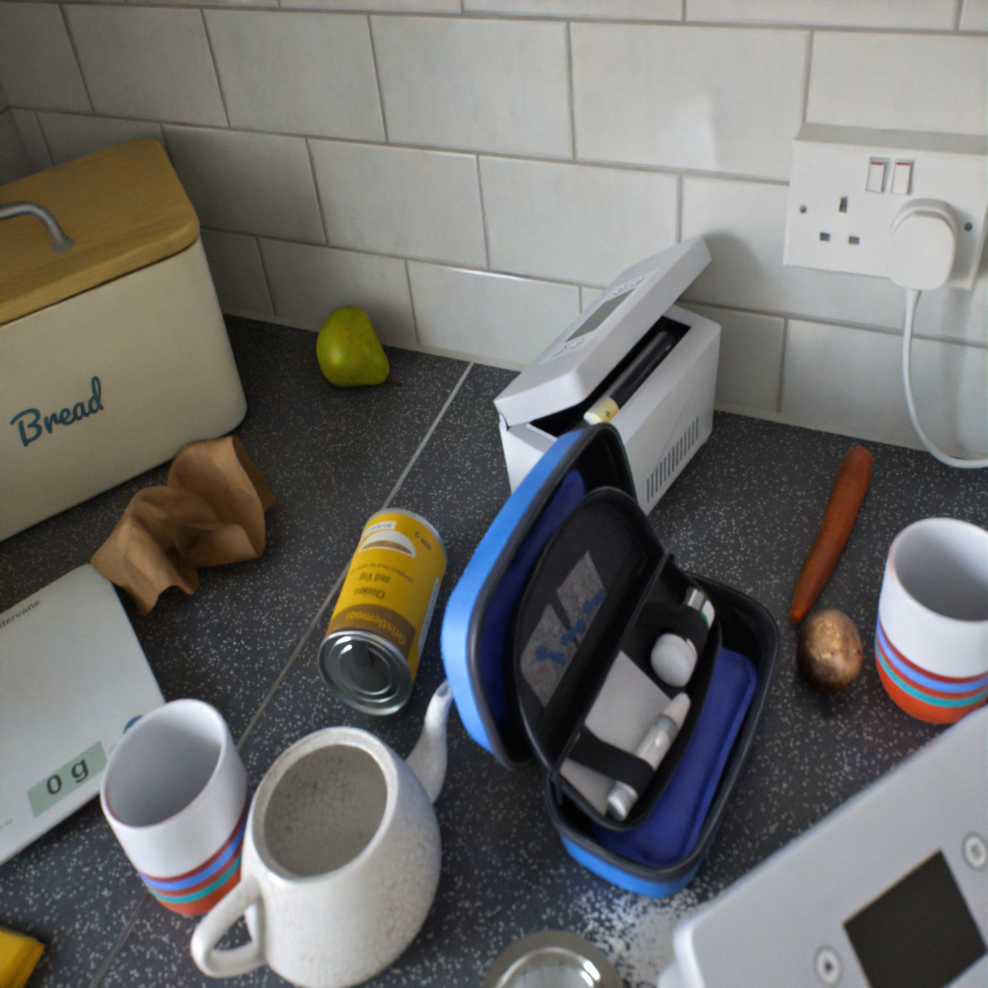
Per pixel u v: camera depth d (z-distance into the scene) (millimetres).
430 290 968
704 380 809
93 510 901
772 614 717
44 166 1127
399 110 871
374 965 537
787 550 758
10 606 826
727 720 641
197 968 587
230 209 1031
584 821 615
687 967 401
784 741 643
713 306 836
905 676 613
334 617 678
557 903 586
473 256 922
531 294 915
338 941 525
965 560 631
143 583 774
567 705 612
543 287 905
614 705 625
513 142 837
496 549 577
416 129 874
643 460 756
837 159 690
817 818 603
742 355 849
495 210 883
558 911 583
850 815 421
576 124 802
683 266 755
